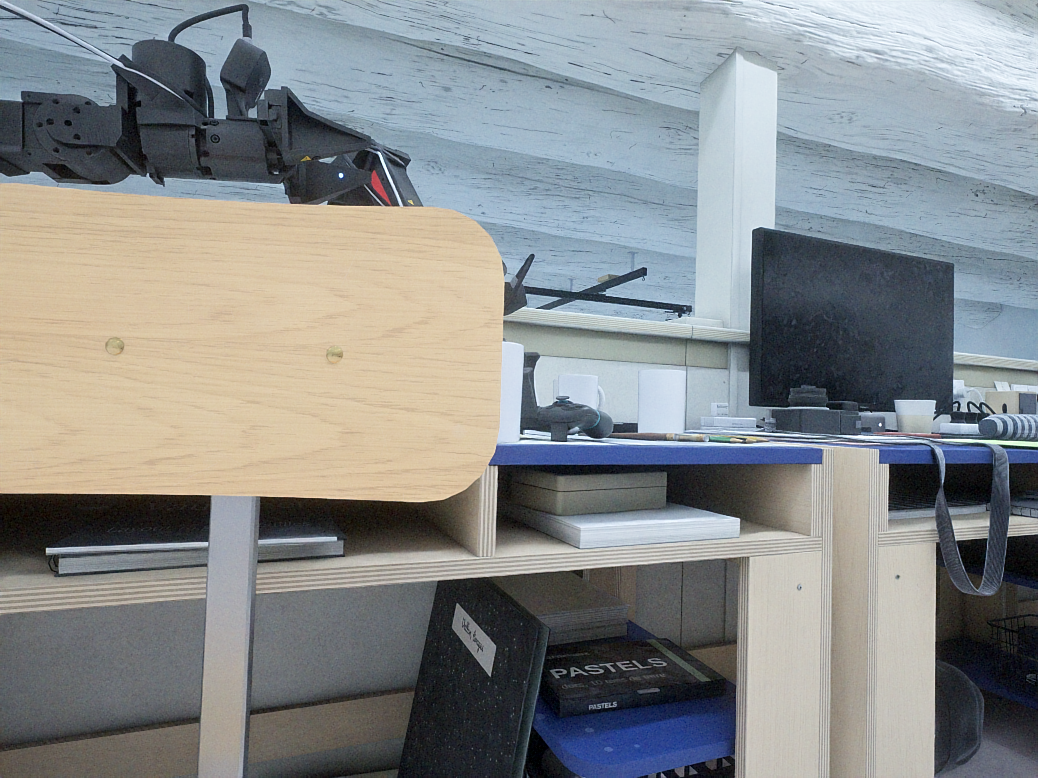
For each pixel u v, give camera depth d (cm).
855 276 159.8
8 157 53.4
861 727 74.6
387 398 39.6
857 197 321.6
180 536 50.8
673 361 153.6
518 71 237.4
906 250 472.9
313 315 39.9
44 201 38.2
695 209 398.5
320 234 40.1
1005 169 233.3
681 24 155.2
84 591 44.1
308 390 39.8
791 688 69.7
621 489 71.6
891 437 100.5
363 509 80.4
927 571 78.9
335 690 120.3
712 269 167.4
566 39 157.4
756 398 146.9
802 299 152.5
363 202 94.3
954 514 93.0
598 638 99.7
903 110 191.3
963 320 688.3
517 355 60.1
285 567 50.3
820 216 437.2
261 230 40.0
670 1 150.6
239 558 41.0
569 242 480.1
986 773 137.5
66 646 103.8
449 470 39.0
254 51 57.6
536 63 172.8
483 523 56.1
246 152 56.9
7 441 37.4
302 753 115.6
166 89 54.5
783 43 164.3
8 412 37.5
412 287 39.7
